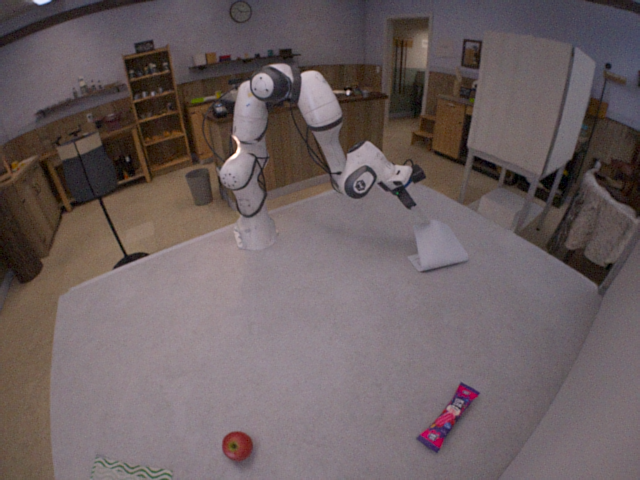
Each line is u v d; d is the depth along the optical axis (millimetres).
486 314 841
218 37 3394
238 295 952
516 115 1550
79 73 2611
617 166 2009
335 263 1071
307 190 3115
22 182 1979
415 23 4936
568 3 1828
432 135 4055
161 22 2867
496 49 1458
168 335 813
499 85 1557
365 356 757
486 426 562
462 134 3459
